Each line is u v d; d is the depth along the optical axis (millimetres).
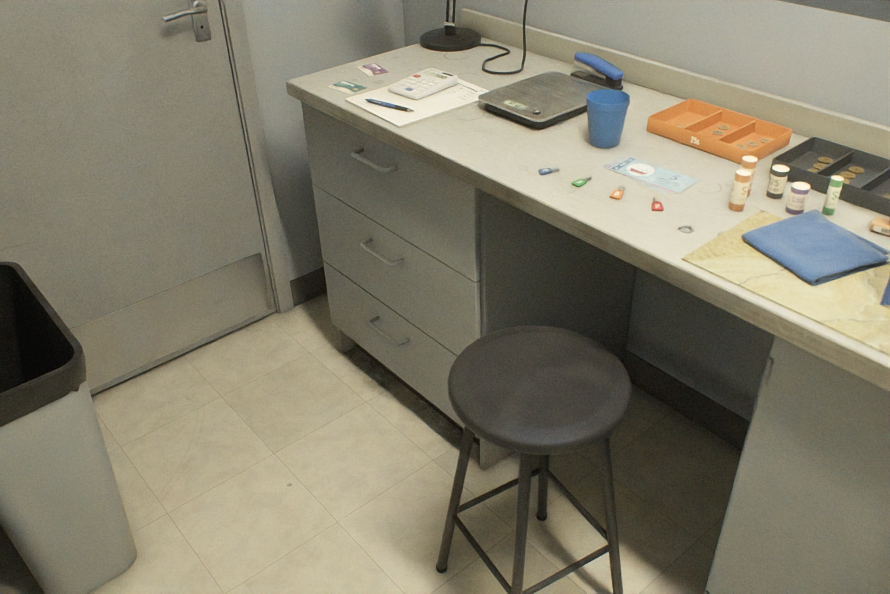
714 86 1697
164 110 2098
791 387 1165
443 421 2198
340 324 2343
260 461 2095
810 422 1163
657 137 1604
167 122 2118
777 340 1151
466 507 1691
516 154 1558
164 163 2162
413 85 1833
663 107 1734
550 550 1834
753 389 1968
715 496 1950
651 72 1808
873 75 1456
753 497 1313
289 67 2284
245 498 1992
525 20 1925
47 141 1939
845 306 1104
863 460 1118
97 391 2329
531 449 1282
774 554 1327
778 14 1548
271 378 2373
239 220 2398
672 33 1748
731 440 2088
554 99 1713
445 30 2144
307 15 2251
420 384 2093
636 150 1556
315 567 1816
